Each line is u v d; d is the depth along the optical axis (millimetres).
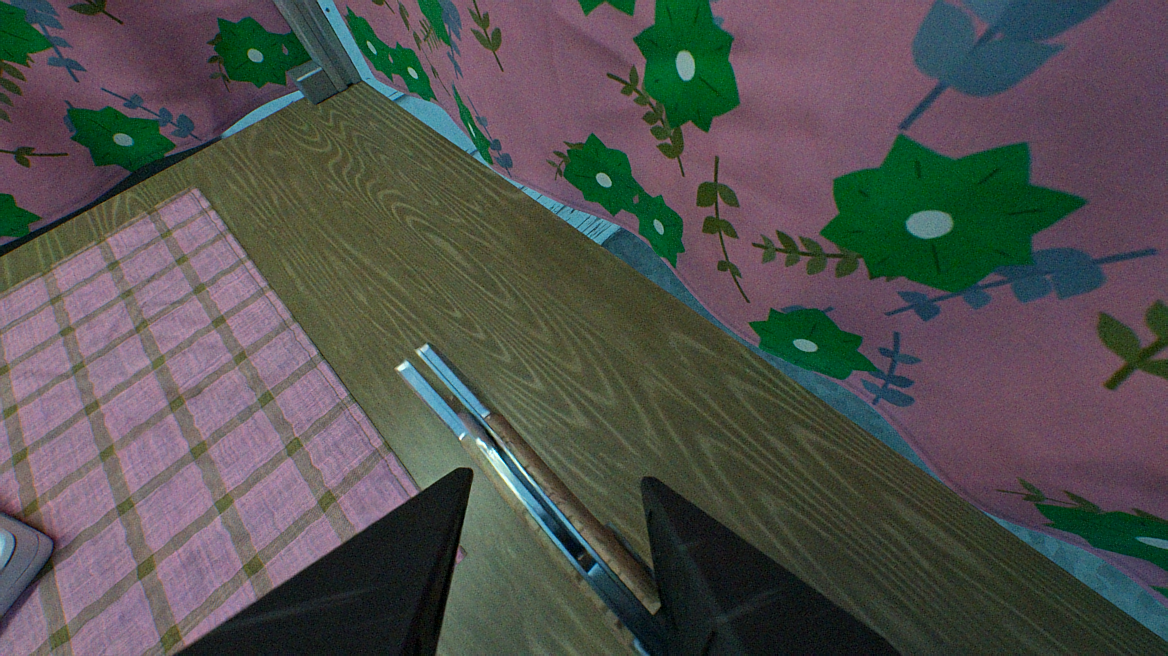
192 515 215
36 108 312
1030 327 133
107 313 290
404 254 298
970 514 190
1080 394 130
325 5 446
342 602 53
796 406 222
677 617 74
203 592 196
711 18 141
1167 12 71
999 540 185
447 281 283
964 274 134
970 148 104
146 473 228
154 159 380
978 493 184
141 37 325
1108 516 146
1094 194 98
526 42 208
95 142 346
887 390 202
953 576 179
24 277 316
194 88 365
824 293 175
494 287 277
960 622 171
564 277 277
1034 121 93
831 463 206
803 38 118
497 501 209
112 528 215
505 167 321
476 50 238
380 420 235
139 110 348
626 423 224
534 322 261
